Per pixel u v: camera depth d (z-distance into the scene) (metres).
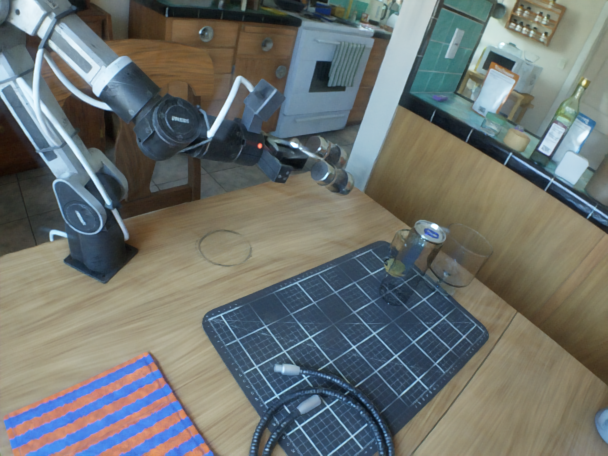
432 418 0.476
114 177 0.499
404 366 0.535
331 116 2.886
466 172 1.154
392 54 1.210
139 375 0.423
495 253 1.153
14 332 0.414
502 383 0.549
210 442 0.387
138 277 0.548
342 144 3.017
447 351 0.577
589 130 0.960
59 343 0.425
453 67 1.358
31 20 0.310
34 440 0.323
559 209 0.964
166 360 0.454
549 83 3.044
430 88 1.333
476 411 0.497
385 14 3.185
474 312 0.672
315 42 2.309
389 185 1.400
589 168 1.183
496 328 0.650
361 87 3.044
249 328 0.525
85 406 0.372
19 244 1.393
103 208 0.455
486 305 0.697
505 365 0.581
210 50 1.914
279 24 2.085
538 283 1.065
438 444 0.445
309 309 0.582
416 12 1.096
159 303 0.521
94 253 0.505
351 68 2.609
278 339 0.522
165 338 0.479
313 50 2.343
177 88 1.925
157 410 0.396
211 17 1.774
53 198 1.670
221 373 0.461
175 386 0.430
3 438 0.314
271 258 0.658
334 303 0.605
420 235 0.545
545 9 2.846
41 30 0.322
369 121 1.367
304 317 0.566
